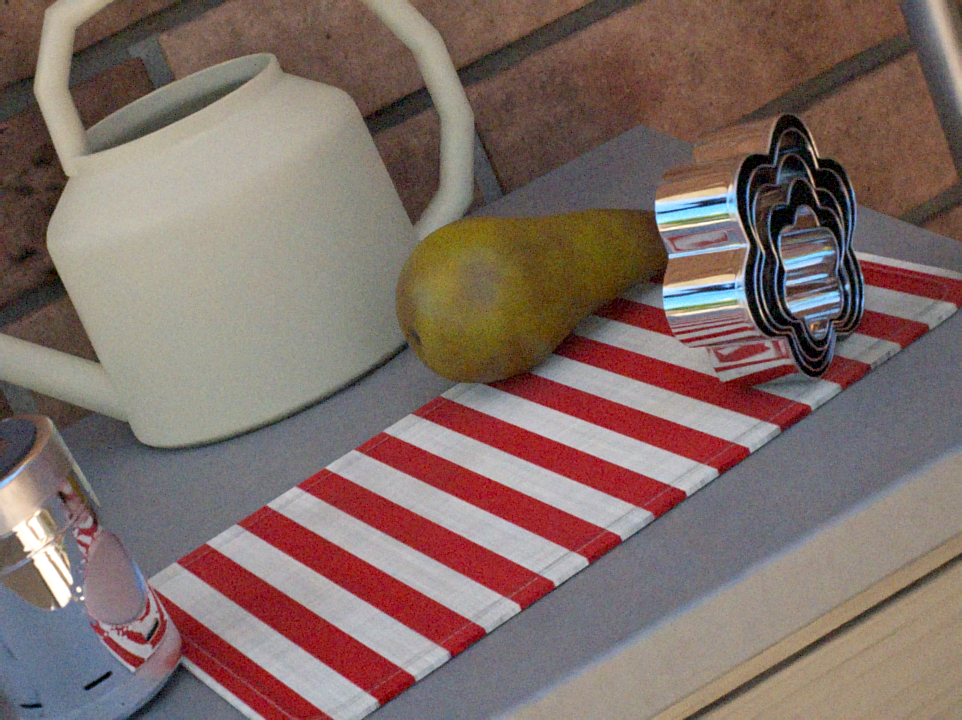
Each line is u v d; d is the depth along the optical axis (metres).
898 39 1.134
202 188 0.884
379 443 0.850
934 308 0.765
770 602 0.670
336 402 0.912
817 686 0.707
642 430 0.771
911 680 0.719
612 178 1.023
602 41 1.069
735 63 1.094
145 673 0.732
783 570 0.669
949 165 1.149
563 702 0.654
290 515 0.823
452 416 0.846
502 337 0.822
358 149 0.921
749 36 1.094
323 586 0.760
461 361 0.827
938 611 0.717
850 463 0.698
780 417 0.739
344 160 0.912
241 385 0.908
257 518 0.833
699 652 0.666
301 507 0.826
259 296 0.897
